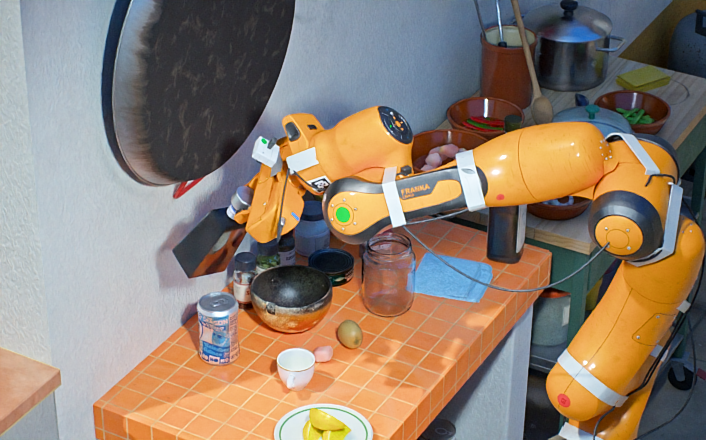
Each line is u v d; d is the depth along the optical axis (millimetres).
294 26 3324
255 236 2800
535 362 3718
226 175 3243
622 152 2600
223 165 3224
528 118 3945
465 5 4004
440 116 4040
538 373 4292
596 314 2725
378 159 2733
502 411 3562
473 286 3341
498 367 3516
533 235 3563
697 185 4221
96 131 2834
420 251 3455
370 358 3153
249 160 3305
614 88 4073
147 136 2816
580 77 4036
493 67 3924
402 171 2723
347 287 3346
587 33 4002
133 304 3071
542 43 4017
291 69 3358
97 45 2774
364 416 3011
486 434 3610
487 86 3959
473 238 3497
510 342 3474
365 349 3177
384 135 2705
